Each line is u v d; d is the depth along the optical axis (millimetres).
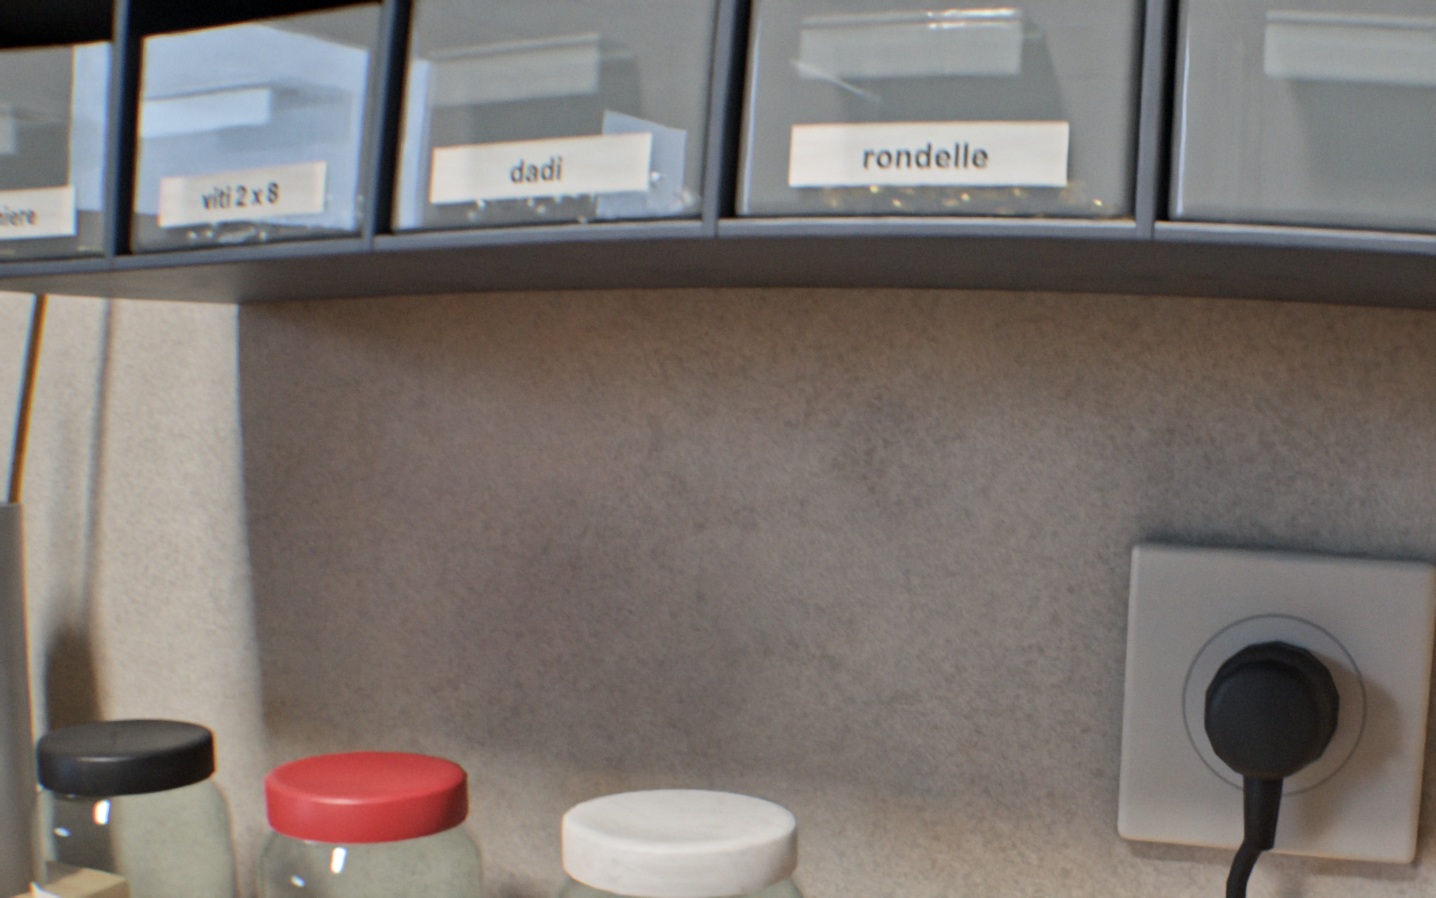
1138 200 298
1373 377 445
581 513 493
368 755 458
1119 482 461
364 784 424
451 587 505
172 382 518
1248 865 443
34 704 552
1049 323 459
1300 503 453
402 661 513
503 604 502
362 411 503
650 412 484
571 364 487
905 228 307
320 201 333
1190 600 453
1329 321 445
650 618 493
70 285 381
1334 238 293
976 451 468
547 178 321
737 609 487
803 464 477
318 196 332
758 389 477
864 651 482
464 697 510
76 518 535
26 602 546
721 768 496
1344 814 454
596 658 499
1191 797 461
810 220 311
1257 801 436
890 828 488
